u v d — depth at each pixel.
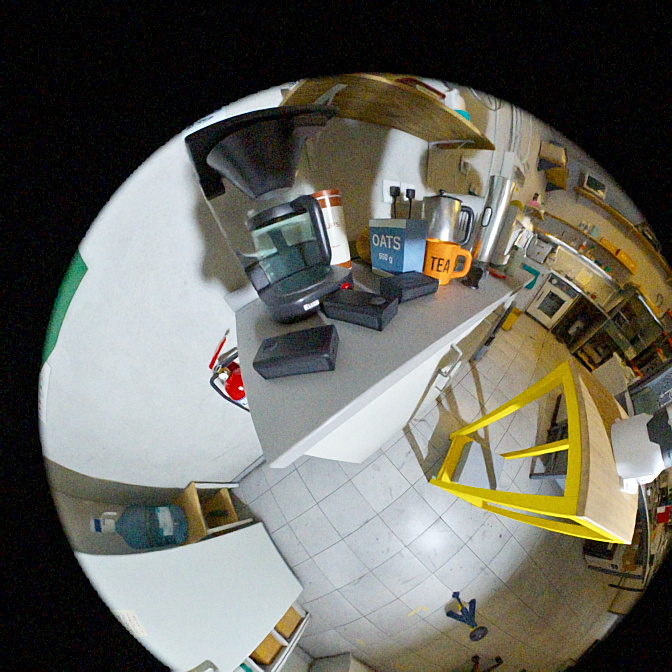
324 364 0.156
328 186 0.178
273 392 0.165
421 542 0.703
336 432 0.249
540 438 0.871
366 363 0.171
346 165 0.134
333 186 0.183
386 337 0.188
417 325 0.196
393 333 0.191
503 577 0.471
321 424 0.143
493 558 0.565
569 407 0.174
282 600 0.375
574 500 0.095
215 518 0.665
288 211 0.094
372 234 0.213
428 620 0.413
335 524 0.791
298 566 0.651
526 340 1.378
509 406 0.424
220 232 0.139
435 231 0.289
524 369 1.182
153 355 0.184
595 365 1.016
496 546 0.601
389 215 0.330
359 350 0.181
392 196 0.254
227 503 0.725
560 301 1.182
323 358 0.149
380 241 0.215
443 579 0.562
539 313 1.438
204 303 0.234
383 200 0.268
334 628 0.410
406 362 0.168
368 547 0.715
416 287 0.201
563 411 0.802
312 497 0.872
